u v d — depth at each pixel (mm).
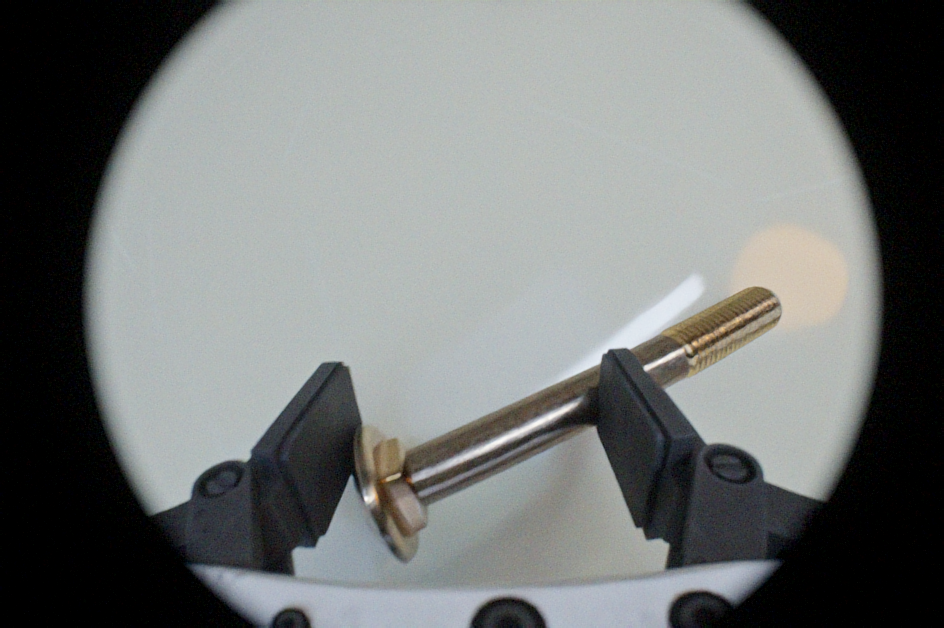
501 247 151
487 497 116
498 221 156
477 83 190
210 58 215
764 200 159
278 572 63
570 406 103
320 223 158
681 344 113
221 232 158
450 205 160
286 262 151
